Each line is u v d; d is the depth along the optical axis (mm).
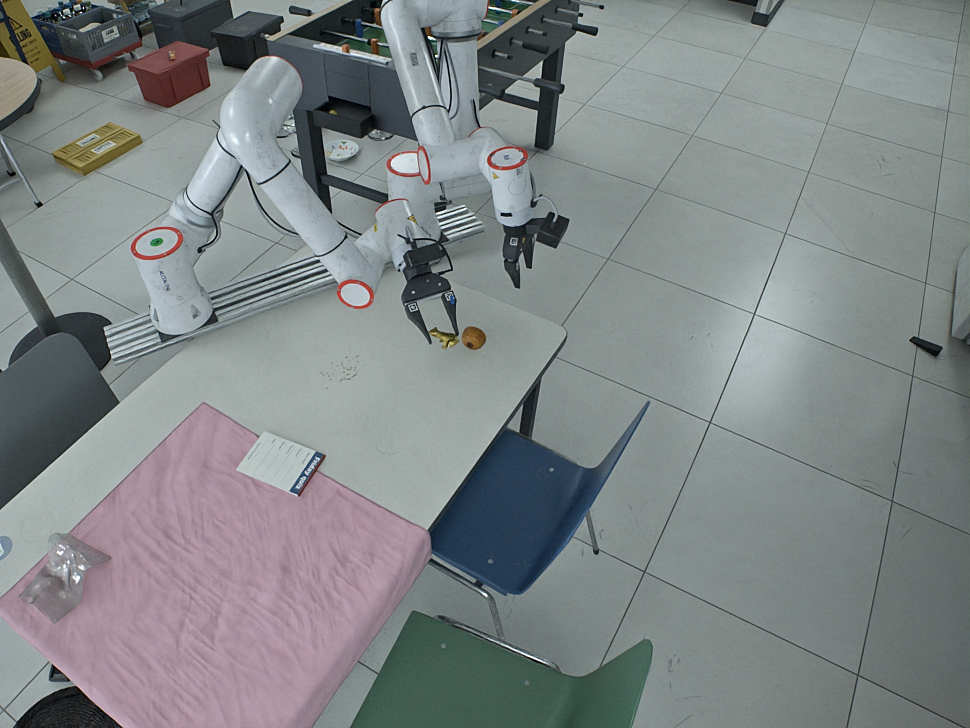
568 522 1461
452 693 1344
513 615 1907
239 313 1615
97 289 2843
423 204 1667
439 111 1345
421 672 1370
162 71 3752
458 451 1380
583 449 2284
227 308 1617
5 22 3584
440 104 1351
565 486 1665
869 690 1735
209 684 1071
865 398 2419
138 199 3290
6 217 3223
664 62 4319
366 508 1293
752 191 3310
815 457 2248
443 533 1586
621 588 1955
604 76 4155
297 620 1147
